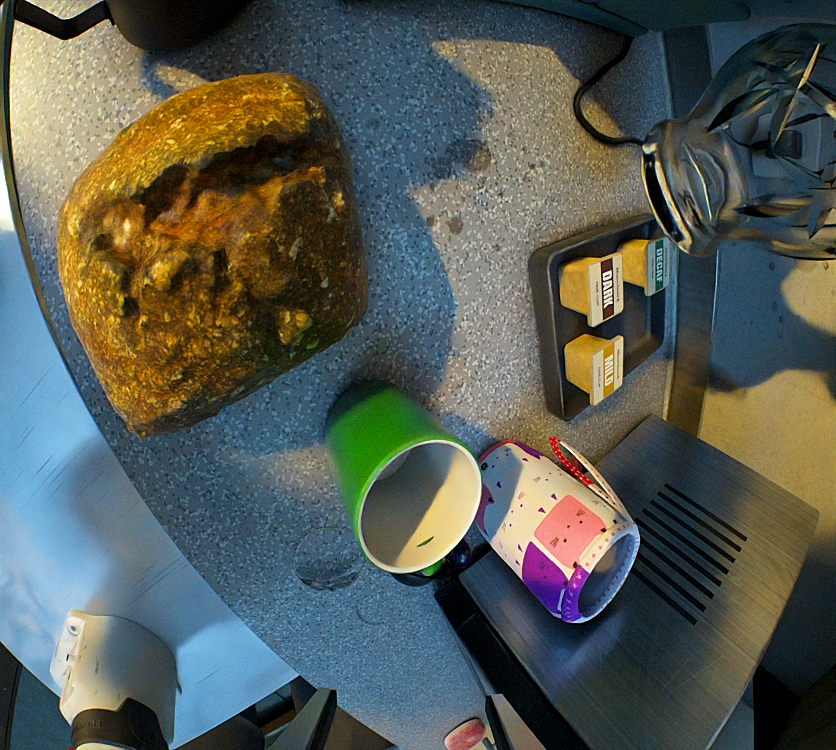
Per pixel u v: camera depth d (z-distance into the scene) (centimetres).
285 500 23.7
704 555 30.0
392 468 27.4
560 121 25.0
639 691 22.9
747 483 34.6
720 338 42.2
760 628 22.6
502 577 34.4
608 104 26.8
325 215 13.2
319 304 15.0
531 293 30.0
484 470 31.6
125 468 15.8
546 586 24.3
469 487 21.6
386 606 33.4
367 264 21.5
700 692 21.0
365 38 15.2
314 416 23.1
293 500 24.1
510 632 29.7
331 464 21.5
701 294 40.8
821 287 26.4
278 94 10.4
